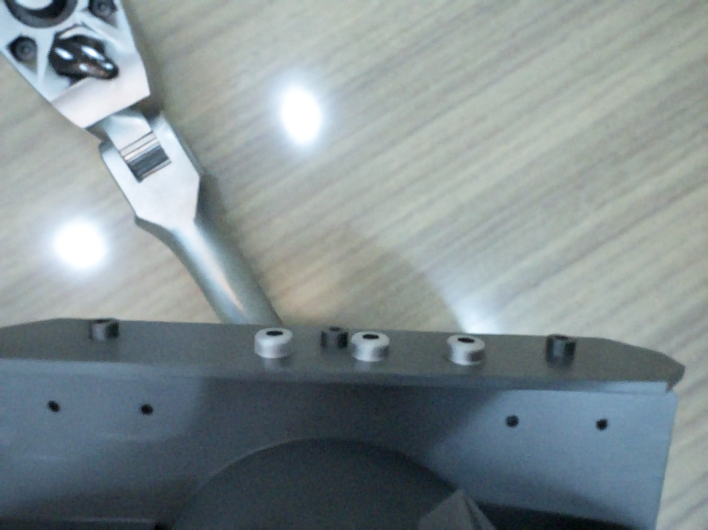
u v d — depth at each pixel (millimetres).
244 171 175
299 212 174
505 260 176
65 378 90
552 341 92
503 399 92
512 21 181
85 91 145
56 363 80
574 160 178
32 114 174
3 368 80
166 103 175
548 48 181
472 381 82
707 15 183
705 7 183
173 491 95
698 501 173
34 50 145
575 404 93
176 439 93
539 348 95
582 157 179
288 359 85
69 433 92
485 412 93
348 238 174
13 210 171
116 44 145
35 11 142
